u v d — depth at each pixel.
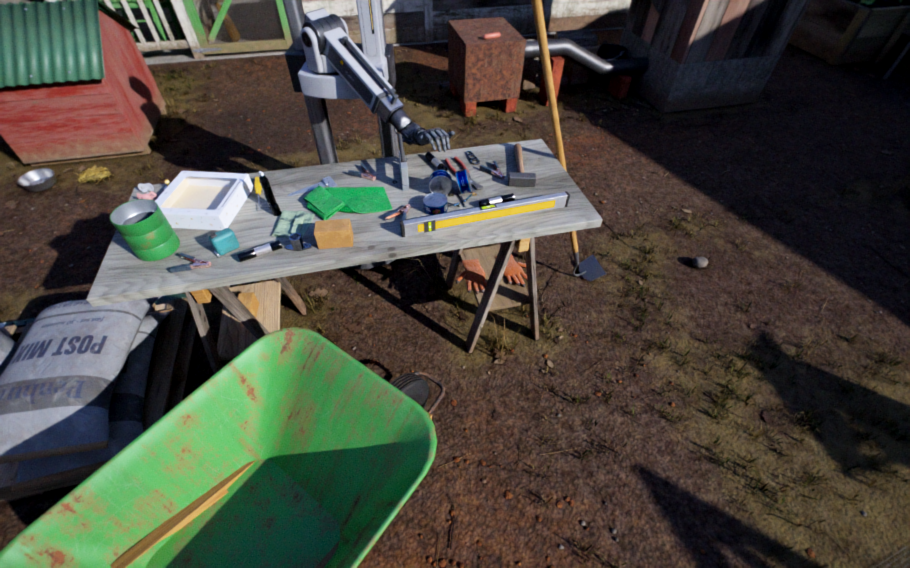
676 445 1.743
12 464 1.545
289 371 1.305
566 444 1.743
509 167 1.717
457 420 1.806
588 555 1.481
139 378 1.689
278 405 1.314
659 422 1.809
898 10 4.165
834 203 2.858
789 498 1.611
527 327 2.140
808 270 2.429
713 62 3.463
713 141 3.393
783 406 1.865
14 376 1.468
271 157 3.173
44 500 1.582
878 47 4.426
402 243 1.406
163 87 3.962
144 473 1.113
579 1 4.878
